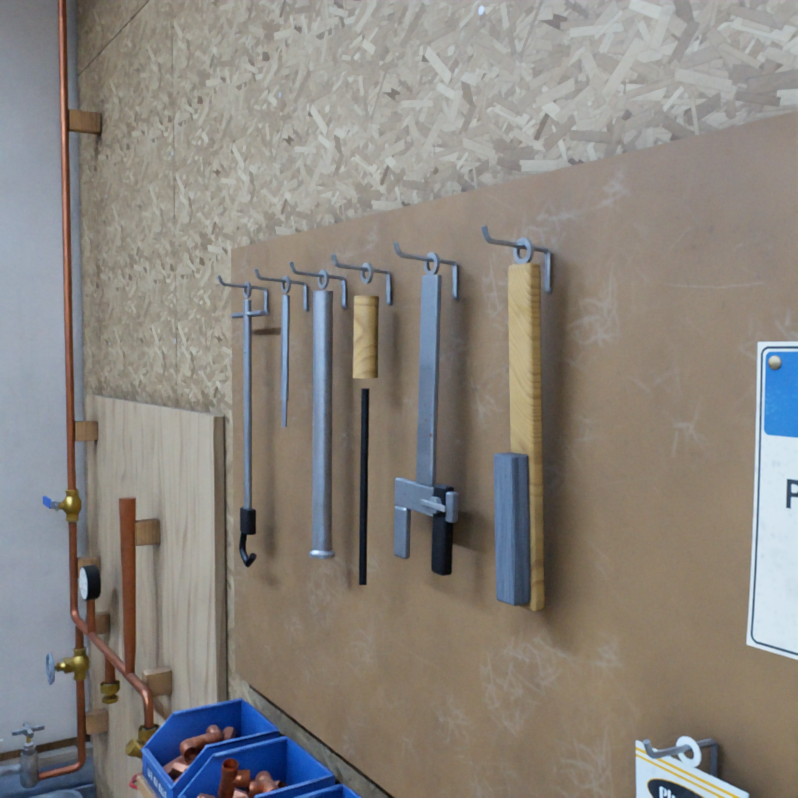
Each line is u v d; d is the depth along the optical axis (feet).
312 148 3.500
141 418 5.274
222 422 4.338
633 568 2.075
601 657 2.169
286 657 3.673
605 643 2.157
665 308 1.974
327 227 3.270
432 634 2.776
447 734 2.724
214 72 4.328
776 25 1.804
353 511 3.170
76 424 6.047
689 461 1.931
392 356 2.923
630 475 2.074
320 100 3.433
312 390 3.408
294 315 3.518
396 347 2.902
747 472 1.811
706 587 1.904
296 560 3.568
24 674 6.578
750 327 1.795
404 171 2.958
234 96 4.131
